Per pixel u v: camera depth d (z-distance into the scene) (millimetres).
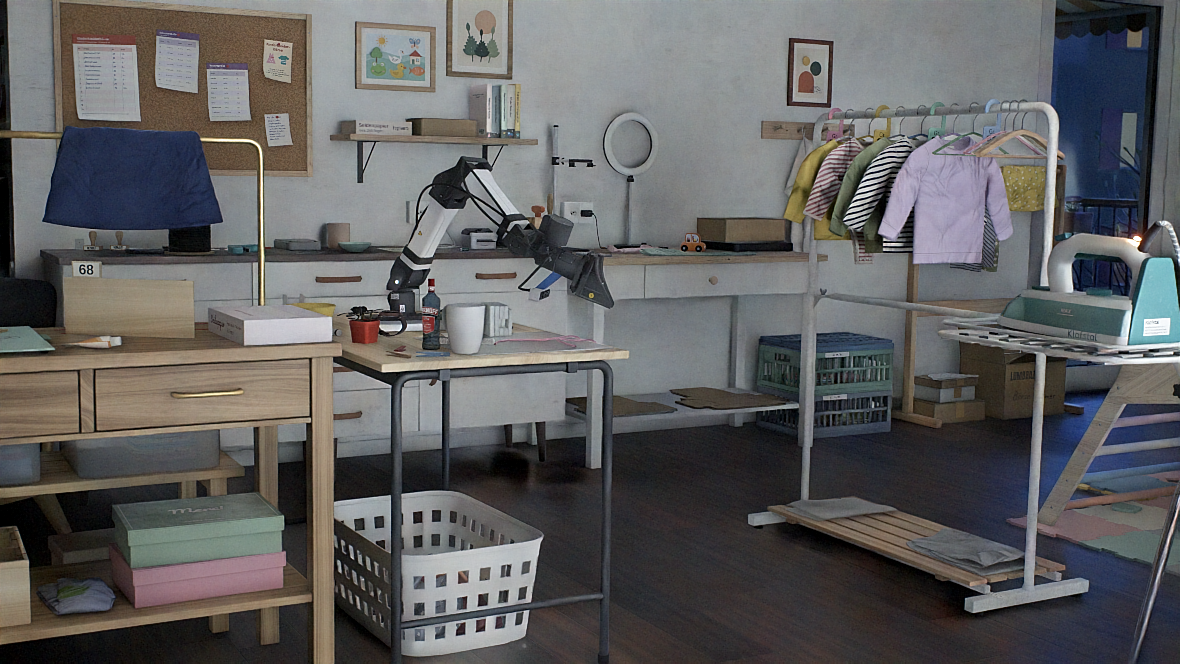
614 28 5688
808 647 3247
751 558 3998
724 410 5498
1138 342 1797
